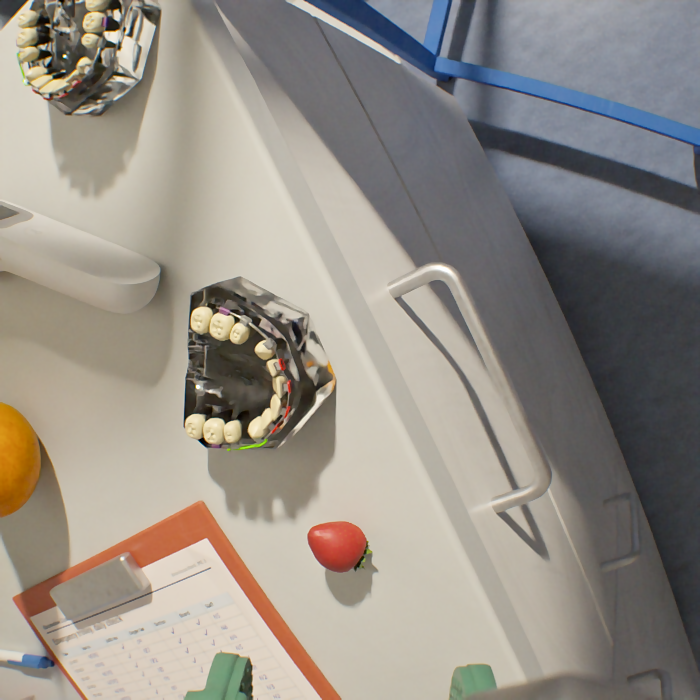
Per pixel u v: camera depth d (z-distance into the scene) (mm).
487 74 945
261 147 281
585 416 818
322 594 322
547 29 1012
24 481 338
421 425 305
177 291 312
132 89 297
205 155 291
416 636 308
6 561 421
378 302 354
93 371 344
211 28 284
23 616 425
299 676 336
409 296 402
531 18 1017
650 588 818
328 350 290
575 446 681
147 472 345
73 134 316
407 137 580
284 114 350
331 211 350
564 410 701
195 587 347
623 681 510
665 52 949
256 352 265
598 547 602
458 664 303
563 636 407
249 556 333
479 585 291
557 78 1027
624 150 1015
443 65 966
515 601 355
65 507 379
